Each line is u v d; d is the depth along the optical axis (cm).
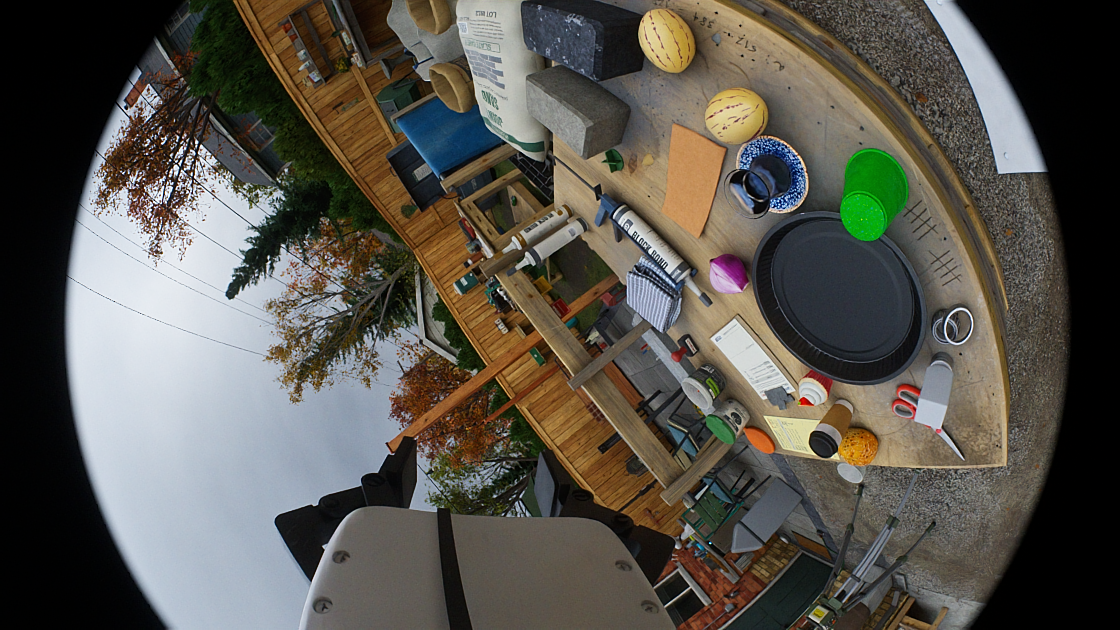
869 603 83.8
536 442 622.7
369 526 6.4
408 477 12.0
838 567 84.2
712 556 327.0
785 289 41.2
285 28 99.4
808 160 25.1
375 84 266.3
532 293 107.7
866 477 113.1
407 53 123.4
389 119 286.0
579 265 351.9
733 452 294.6
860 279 27.1
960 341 13.4
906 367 22.3
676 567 416.8
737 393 74.9
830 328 36.1
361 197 477.5
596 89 44.1
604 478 505.7
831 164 22.6
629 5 26.3
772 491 218.7
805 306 39.0
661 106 38.4
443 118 129.5
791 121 23.6
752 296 49.8
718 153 35.9
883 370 27.2
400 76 281.9
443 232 630.4
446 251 617.4
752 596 240.3
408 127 128.2
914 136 19.0
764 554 297.5
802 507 208.2
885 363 27.2
